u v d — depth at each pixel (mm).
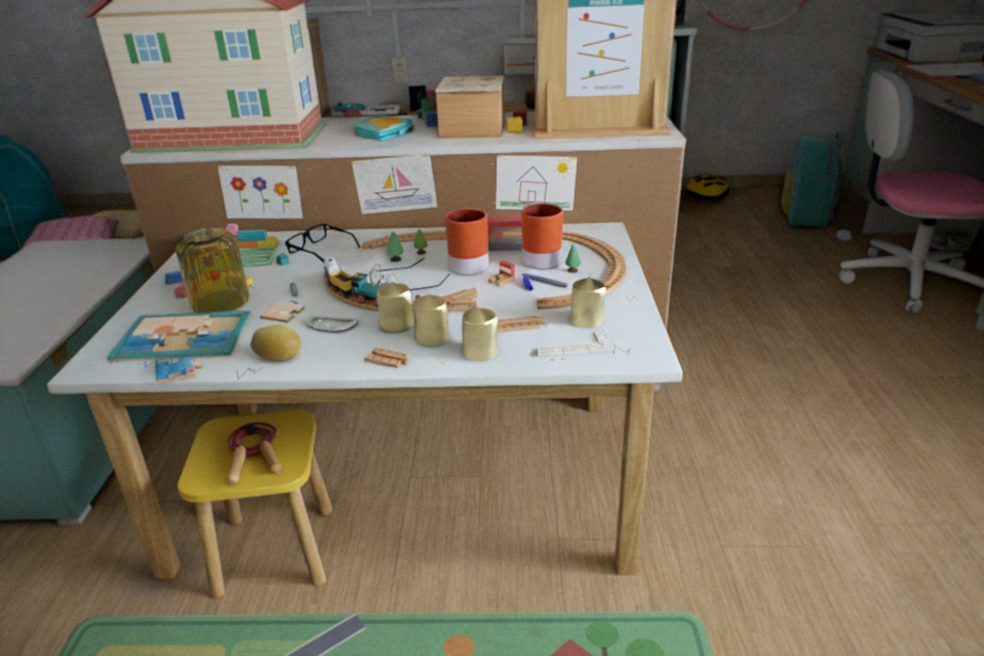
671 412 2180
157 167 1945
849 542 1713
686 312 2715
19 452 1727
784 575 1636
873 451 1993
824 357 2413
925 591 1584
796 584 1613
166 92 1872
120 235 3436
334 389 1426
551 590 1623
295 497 1548
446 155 1913
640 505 1545
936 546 1693
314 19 3476
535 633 1522
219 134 1923
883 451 1991
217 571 1610
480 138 1956
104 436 1480
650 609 1569
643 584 1628
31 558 1761
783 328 2587
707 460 1985
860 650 1465
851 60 3565
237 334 1490
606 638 1505
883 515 1784
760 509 1817
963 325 2561
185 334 1511
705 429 2103
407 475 1975
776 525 1768
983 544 1693
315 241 1925
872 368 2346
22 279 2077
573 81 1896
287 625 1562
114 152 3866
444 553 1728
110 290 1999
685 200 3755
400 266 1779
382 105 3717
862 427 2085
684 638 1499
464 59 3598
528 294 1623
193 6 1769
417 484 1942
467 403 2258
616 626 1530
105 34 1804
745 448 2023
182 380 1365
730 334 2564
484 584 1644
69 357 1806
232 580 1680
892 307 2692
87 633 1562
